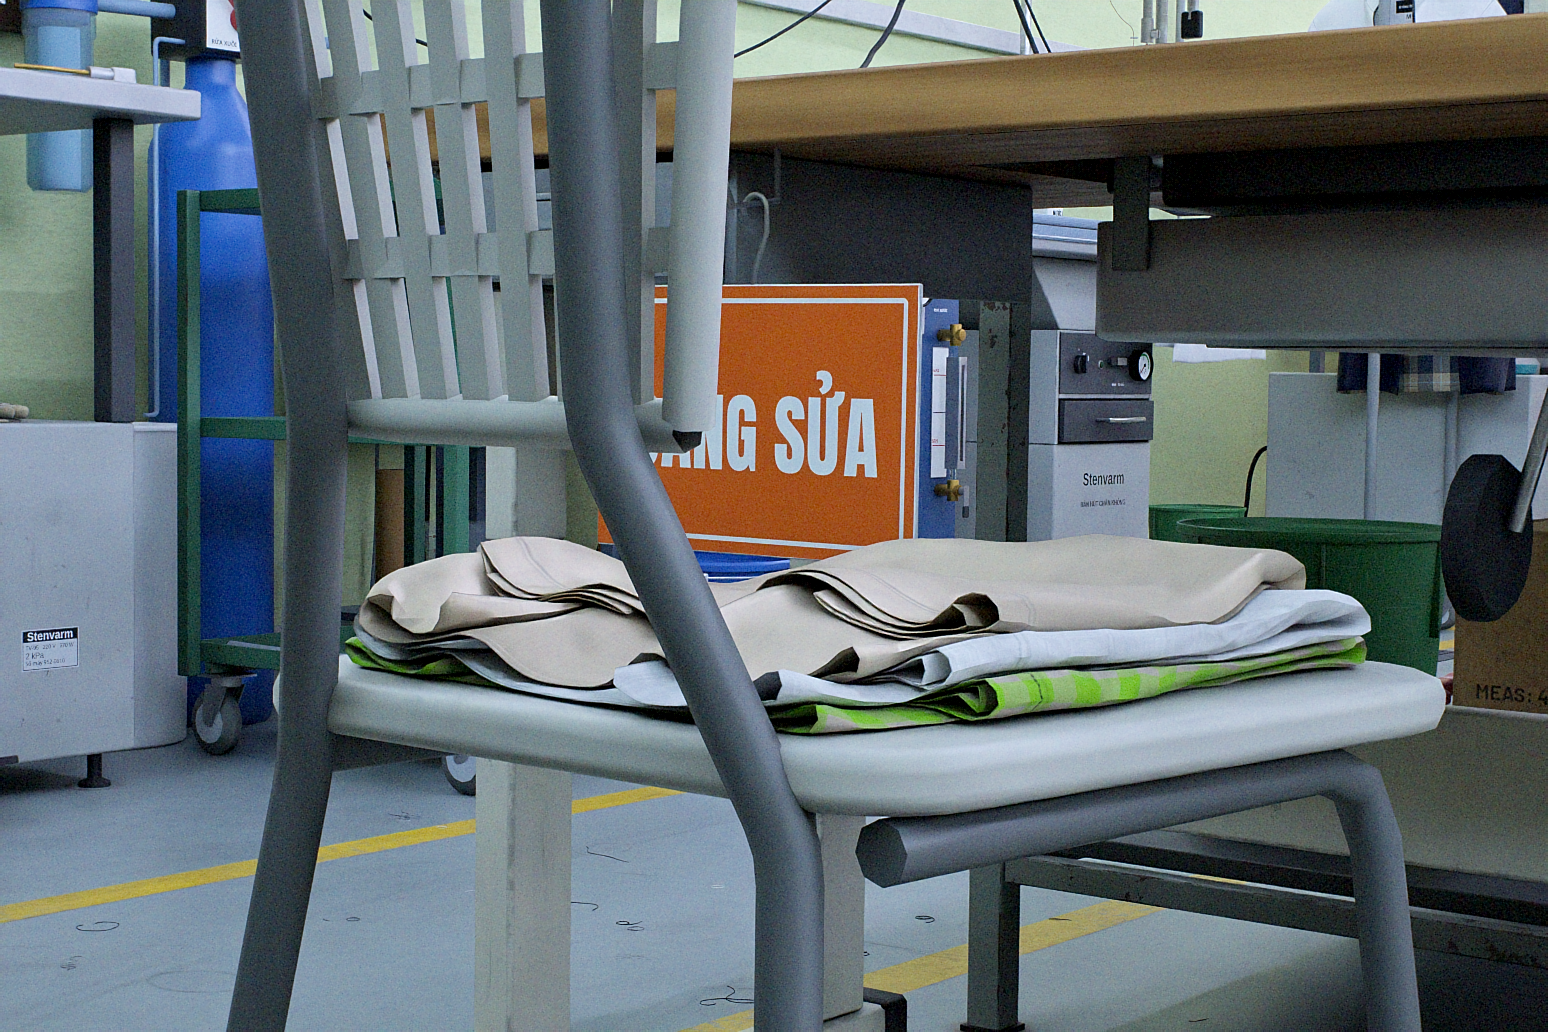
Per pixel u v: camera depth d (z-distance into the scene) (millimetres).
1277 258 1452
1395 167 1446
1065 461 5282
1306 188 1480
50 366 4083
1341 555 2118
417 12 4679
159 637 3814
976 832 817
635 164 798
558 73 775
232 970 2420
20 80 3195
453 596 933
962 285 1695
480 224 849
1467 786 1682
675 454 1523
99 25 4127
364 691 940
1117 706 901
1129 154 1497
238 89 4358
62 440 3359
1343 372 6315
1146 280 1505
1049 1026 2249
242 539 4045
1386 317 1412
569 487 5066
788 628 882
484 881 1730
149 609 3797
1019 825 833
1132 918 2702
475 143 845
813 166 1559
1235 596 1010
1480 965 2511
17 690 3322
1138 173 1500
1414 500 6470
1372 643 2132
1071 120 1334
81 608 3395
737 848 3072
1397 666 1041
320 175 904
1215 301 1477
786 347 1468
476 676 950
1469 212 1380
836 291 1444
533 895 1732
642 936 2586
